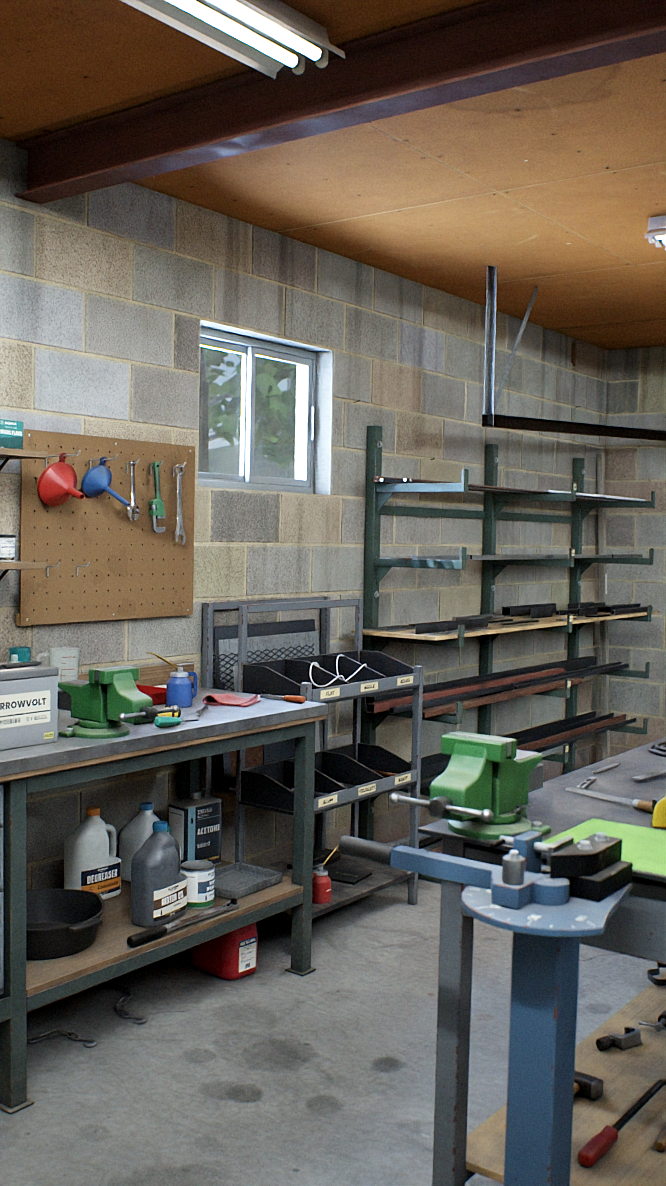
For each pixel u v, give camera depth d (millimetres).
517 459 6045
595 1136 2255
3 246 3371
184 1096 2898
